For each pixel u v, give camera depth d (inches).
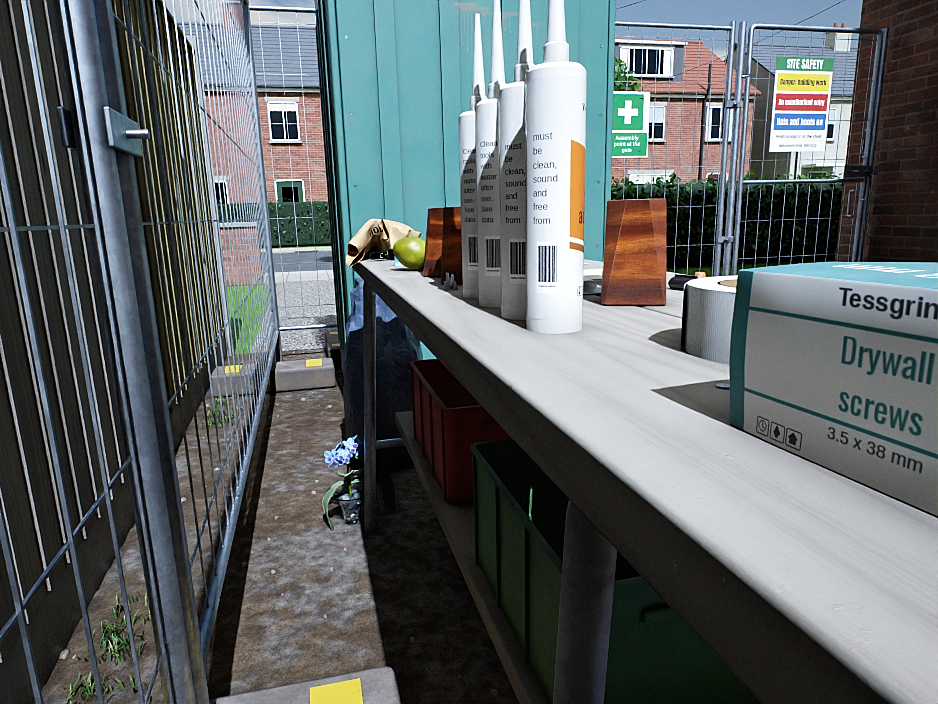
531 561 29.22
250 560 63.16
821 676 6.08
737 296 11.21
